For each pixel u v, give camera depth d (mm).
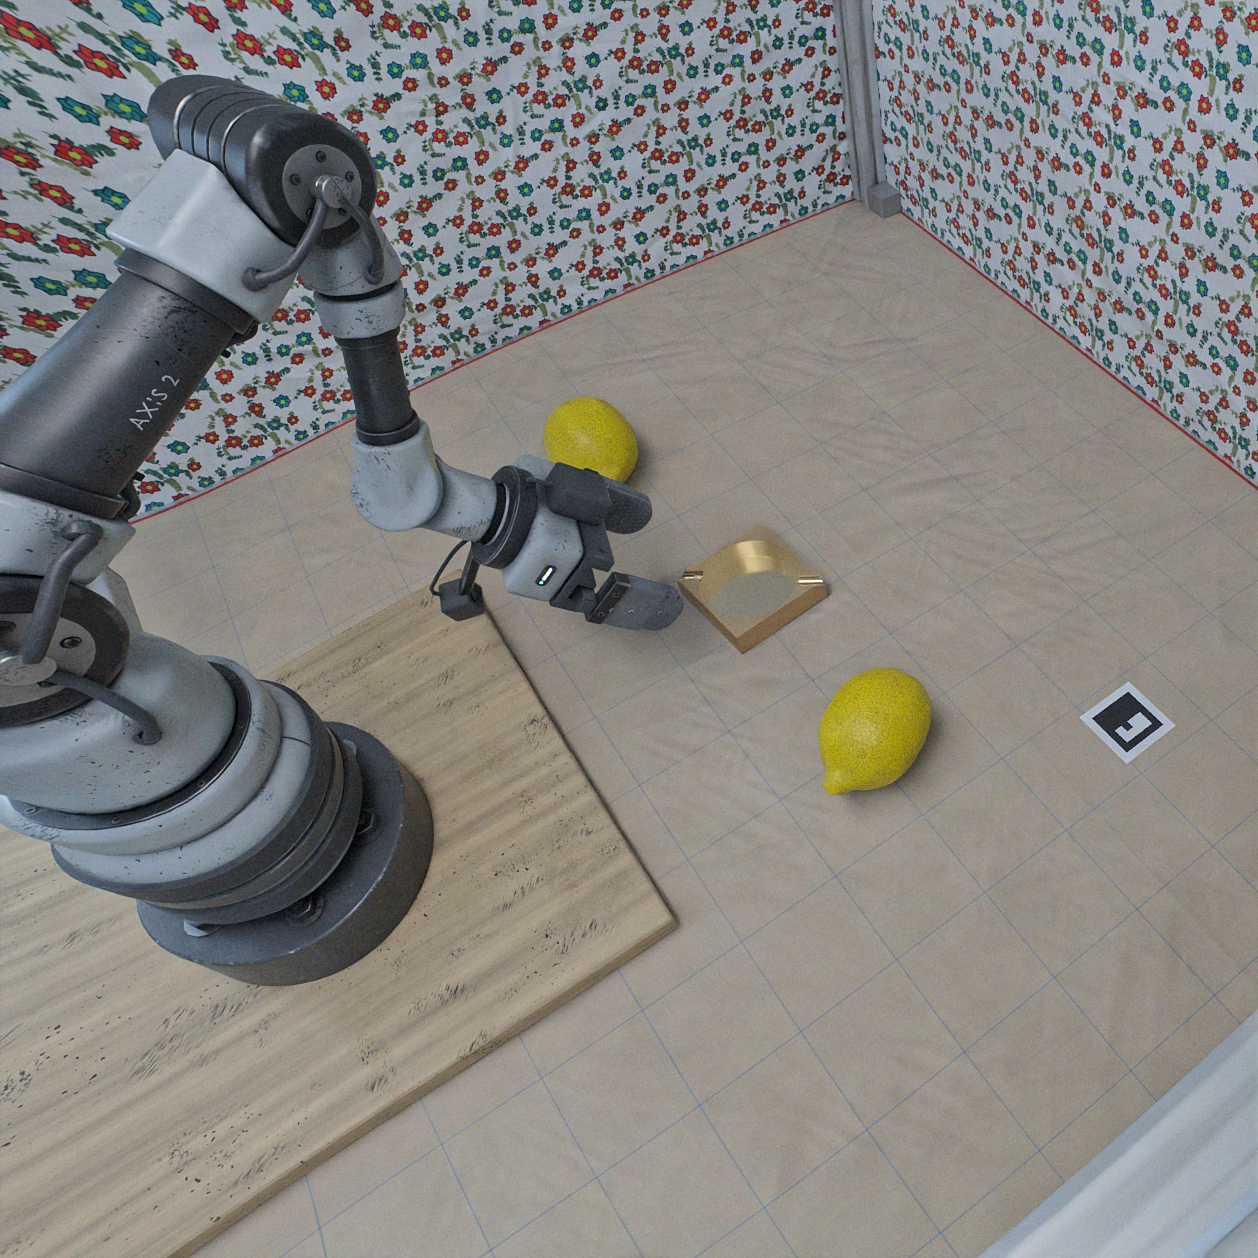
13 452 424
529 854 672
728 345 1014
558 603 684
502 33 812
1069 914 672
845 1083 608
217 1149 558
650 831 704
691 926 664
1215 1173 78
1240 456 906
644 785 725
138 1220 543
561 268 1000
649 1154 581
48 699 445
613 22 867
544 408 958
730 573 836
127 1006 605
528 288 991
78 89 701
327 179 453
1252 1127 80
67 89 699
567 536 659
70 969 619
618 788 723
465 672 757
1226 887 685
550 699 766
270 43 725
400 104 797
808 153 1097
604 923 646
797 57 1011
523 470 664
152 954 622
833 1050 619
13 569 423
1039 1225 76
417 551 851
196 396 838
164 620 805
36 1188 557
